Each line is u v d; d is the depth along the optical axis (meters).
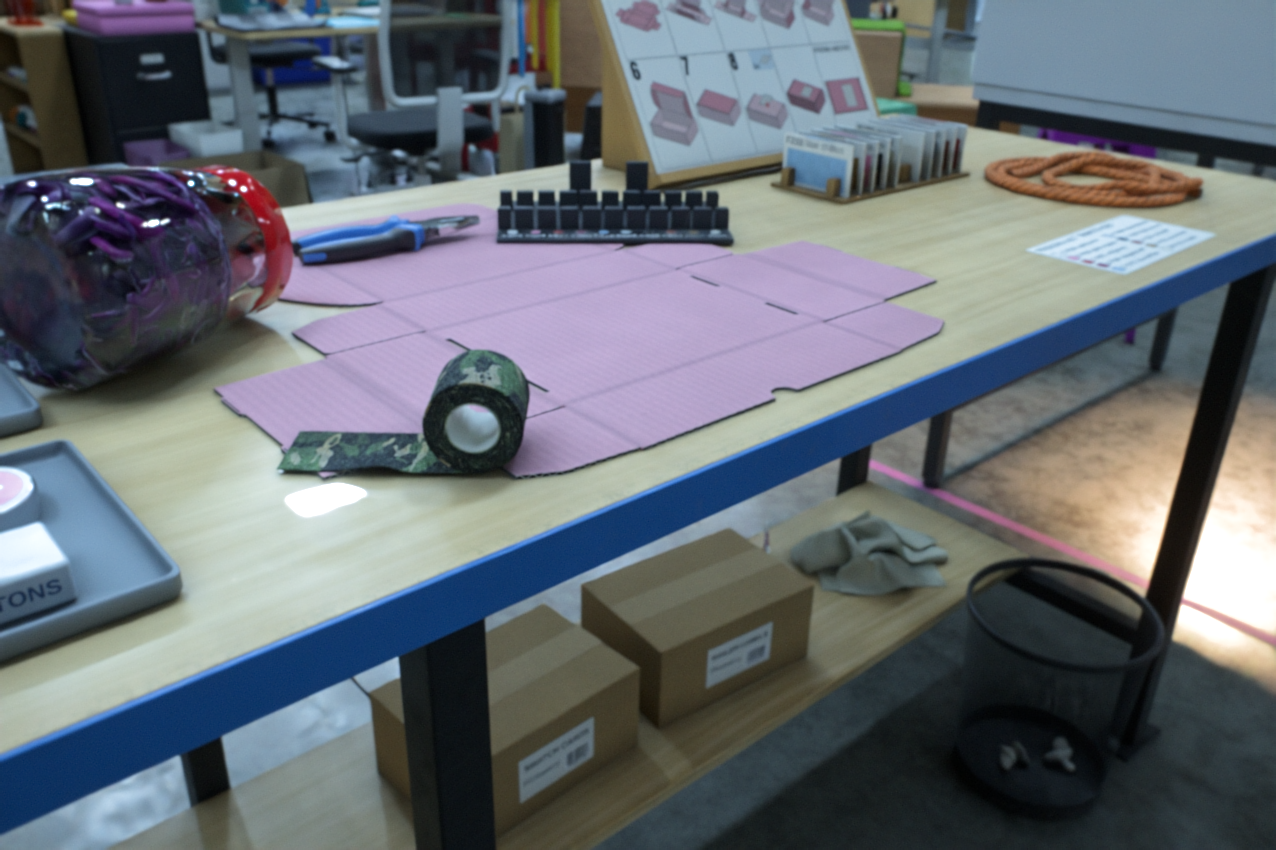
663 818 1.507
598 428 0.661
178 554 0.528
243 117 4.240
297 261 0.954
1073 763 1.619
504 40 3.543
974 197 1.246
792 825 1.501
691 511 0.626
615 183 1.267
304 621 0.482
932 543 1.773
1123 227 1.138
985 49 1.995
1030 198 1.248
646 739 1.338
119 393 0.698
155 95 4.020
